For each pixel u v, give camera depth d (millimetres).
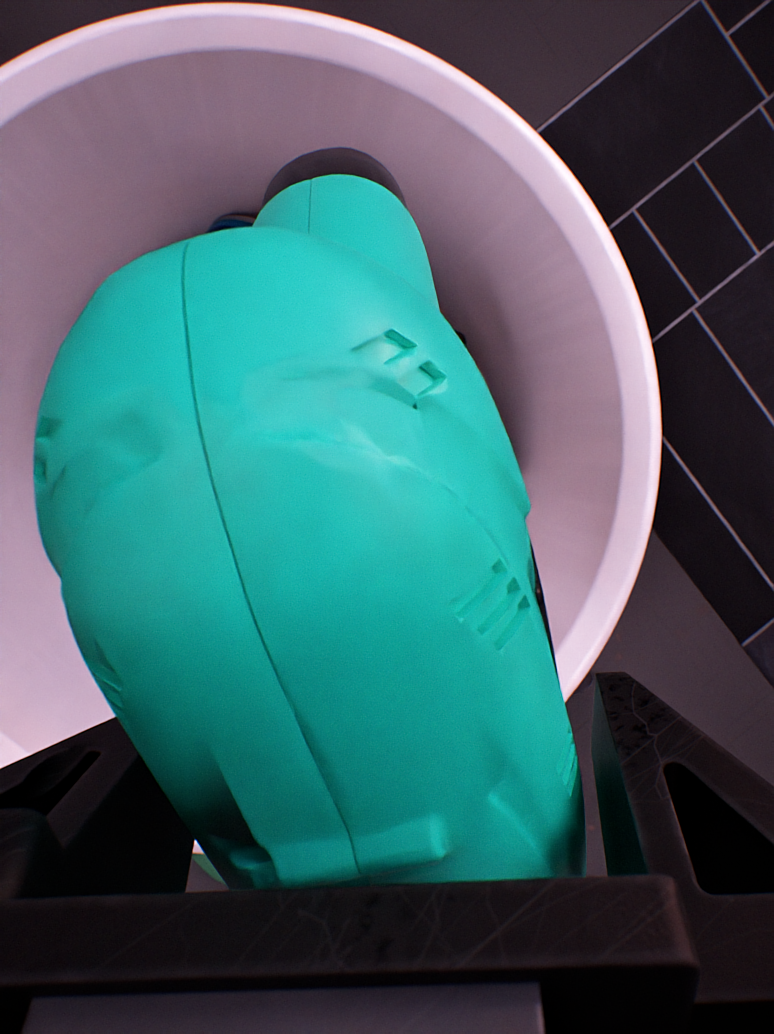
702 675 596
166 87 296
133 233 414
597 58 540
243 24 273
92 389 75
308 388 73
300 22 274
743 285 565
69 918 72
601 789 125
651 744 111
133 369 74
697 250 559
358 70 283
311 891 72
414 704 83
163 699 82
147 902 73
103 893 94
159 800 113
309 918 70
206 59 282
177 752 88
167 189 383
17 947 71
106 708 352
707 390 571
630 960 65
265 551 73
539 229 308
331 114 318
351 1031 65
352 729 83
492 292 379
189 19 270
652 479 302
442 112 287
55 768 108
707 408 572
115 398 74
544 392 369
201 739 85
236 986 68
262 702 80
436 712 85
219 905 72
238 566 73
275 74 294
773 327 570
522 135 285
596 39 539
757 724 604
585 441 335
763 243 563
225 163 370
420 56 279
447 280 415
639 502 303
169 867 115
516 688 91
